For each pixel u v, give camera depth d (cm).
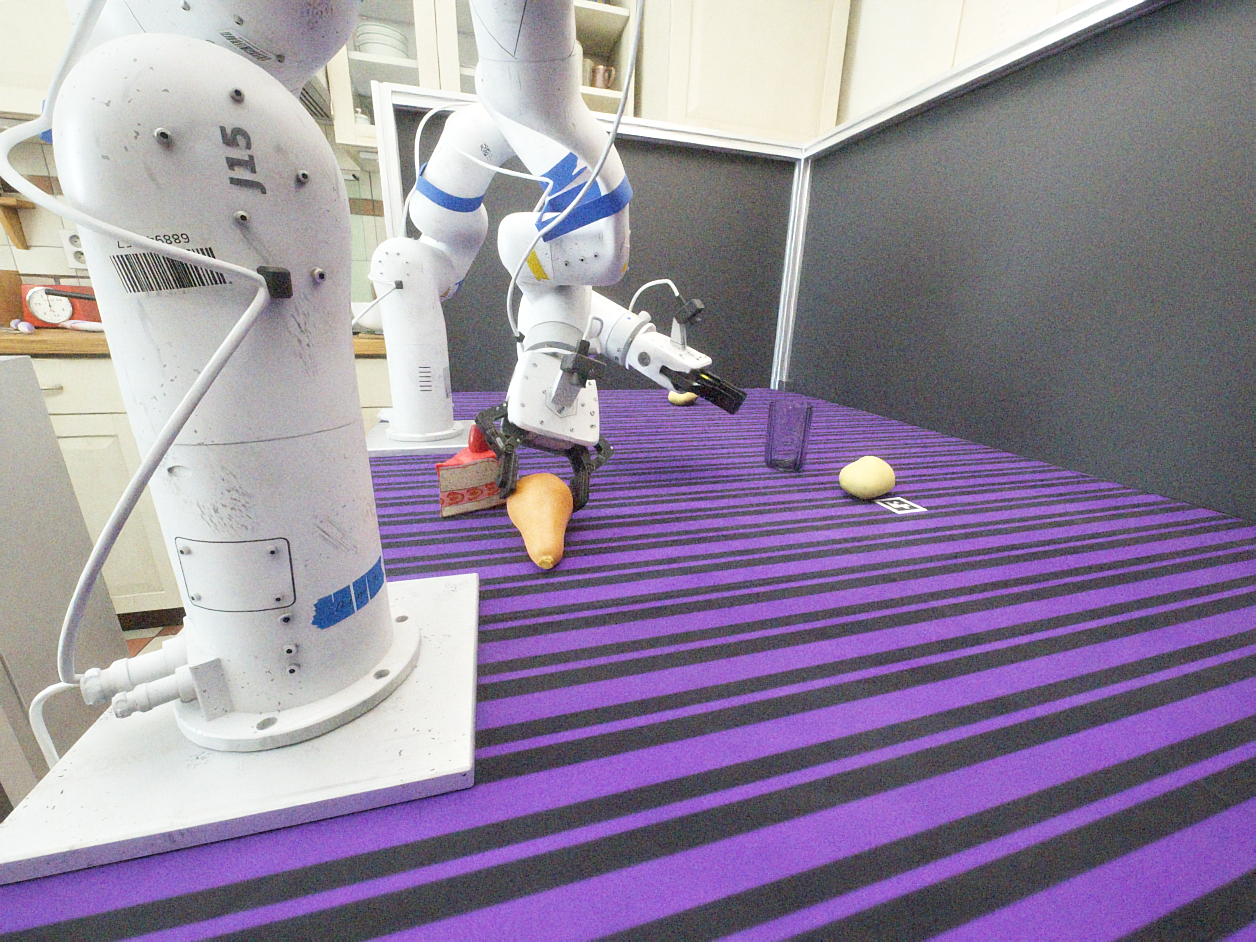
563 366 49.4
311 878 20.2
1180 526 60.0
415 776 23.3
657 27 144.7
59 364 119.3
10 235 147.1
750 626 38.0
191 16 20.8
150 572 139.2
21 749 81.7
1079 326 79.8
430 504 59.2
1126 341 73.8
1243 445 62.5
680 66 138.0
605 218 50.0
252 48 21.9
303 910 19.1
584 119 44.2
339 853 21.2
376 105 109.7
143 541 136.4
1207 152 63.9
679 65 137.9
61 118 16.6
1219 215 63.2
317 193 21.0
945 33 111.2
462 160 70.0
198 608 23.6
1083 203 78.1
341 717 25.7
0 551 83.8
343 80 136.8
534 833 22.4
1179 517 62.9
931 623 39.0
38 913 18.5
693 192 138.5
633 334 71.1
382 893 19.8
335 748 24.6
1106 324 76.2
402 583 39.5
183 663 25.6
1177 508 66.1
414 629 32.3
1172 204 67.7
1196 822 23.6
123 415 126.1
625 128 125.2
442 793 24.1
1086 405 79.5
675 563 47.2
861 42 149.3
